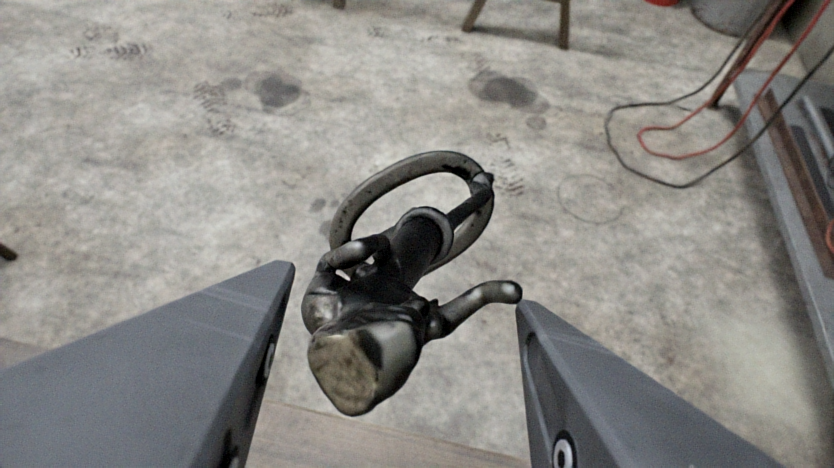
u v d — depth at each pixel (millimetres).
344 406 74
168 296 1349
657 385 79
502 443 1184
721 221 1678
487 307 1406
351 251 96
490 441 1185
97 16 2120
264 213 1547
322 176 1661
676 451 63
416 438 311
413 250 117
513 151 1809
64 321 1283
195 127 1755
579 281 1484
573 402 73
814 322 1268
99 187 1559
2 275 1349
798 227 1441
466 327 1363
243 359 64
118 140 1688
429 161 186
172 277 1386
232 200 1569
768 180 1572
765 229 1672
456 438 1183
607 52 2260
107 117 1752
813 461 1215
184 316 71
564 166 1782
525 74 2106
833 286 1320
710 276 1534
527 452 1176
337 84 1966
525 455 1171
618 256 1553
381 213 1584
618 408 70
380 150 1758
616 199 1702
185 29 2112
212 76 1935
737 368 1351
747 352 1383
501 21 2352
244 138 1741
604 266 1525
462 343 1333
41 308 1300
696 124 1989
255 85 1922
